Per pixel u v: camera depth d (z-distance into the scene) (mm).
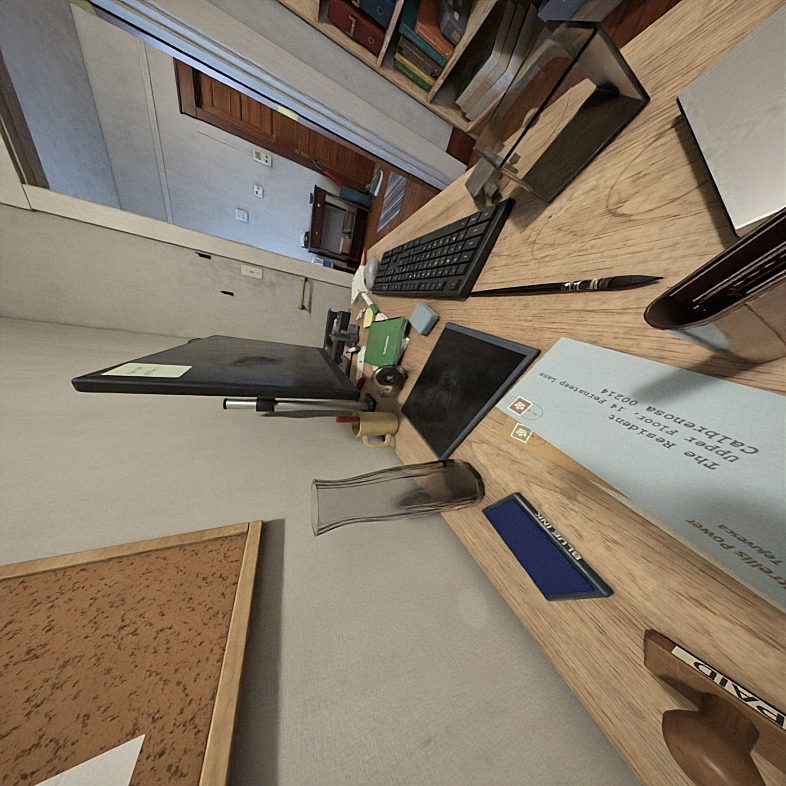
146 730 140
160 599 200
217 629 188
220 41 897
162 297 1275
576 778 156
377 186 2891
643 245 162
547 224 225
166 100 2305
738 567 117
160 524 274
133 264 1166
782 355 111
